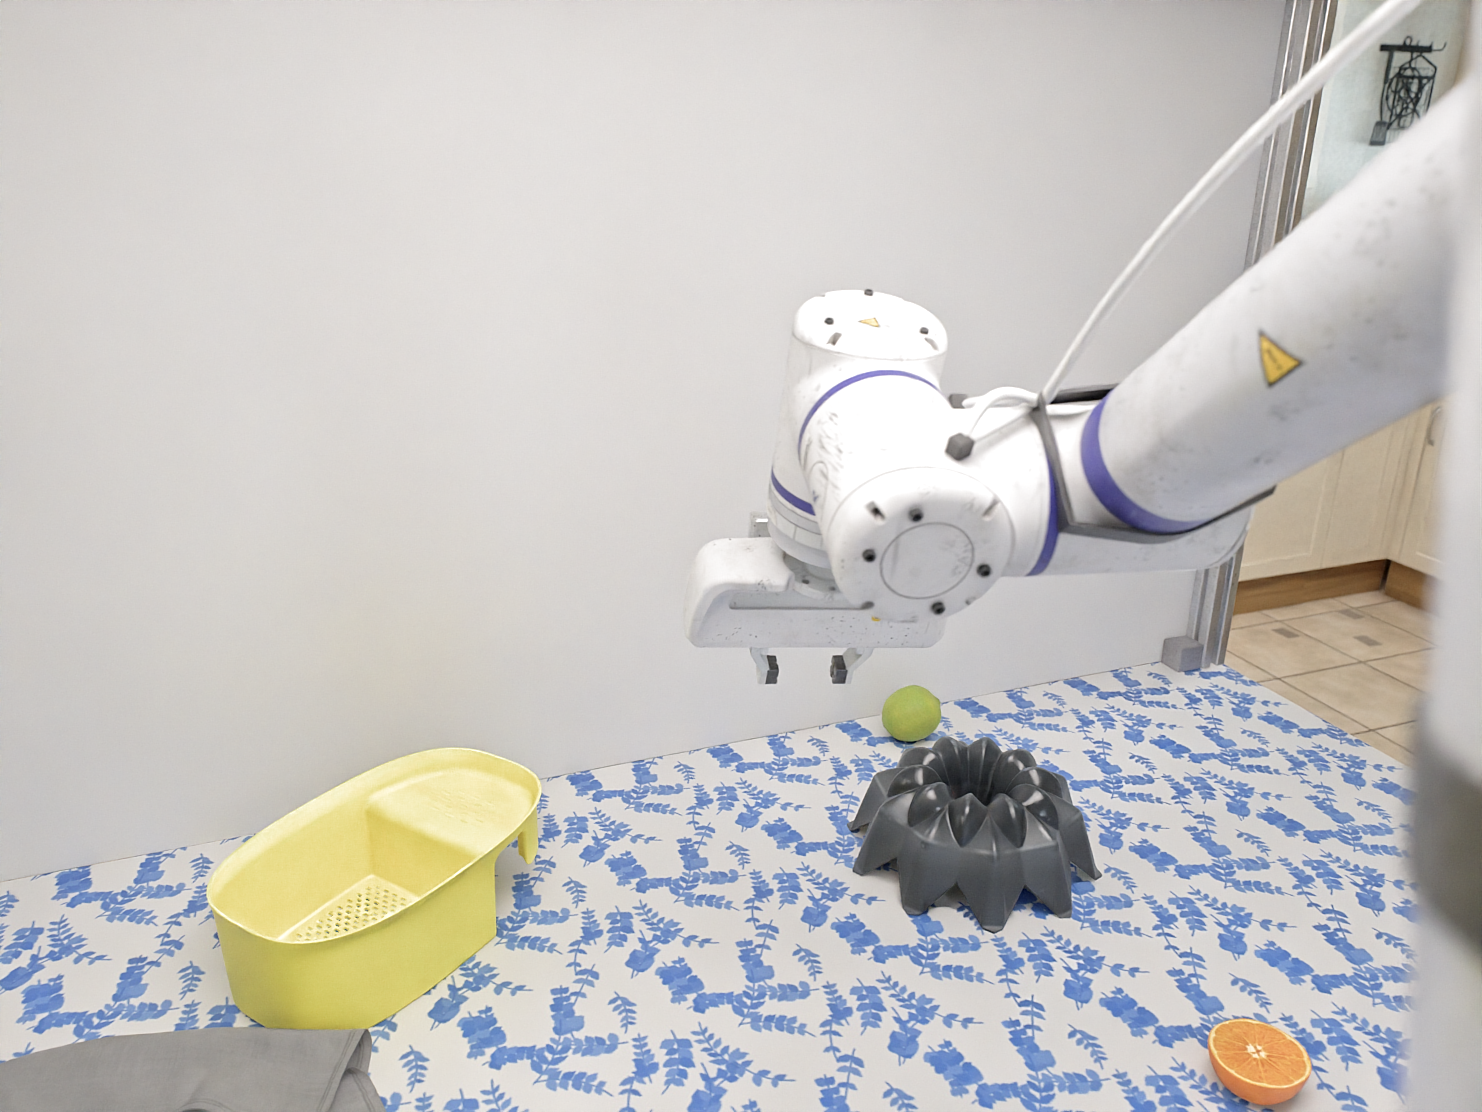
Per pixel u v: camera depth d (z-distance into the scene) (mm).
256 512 1072
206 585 1077
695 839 1172
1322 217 410
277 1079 860
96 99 921
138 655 1075
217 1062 869
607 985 970
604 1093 860
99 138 930
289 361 1039
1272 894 1092
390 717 1189
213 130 958
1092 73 1242
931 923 1049
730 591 812
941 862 1056
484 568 1173
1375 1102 857
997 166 1237
